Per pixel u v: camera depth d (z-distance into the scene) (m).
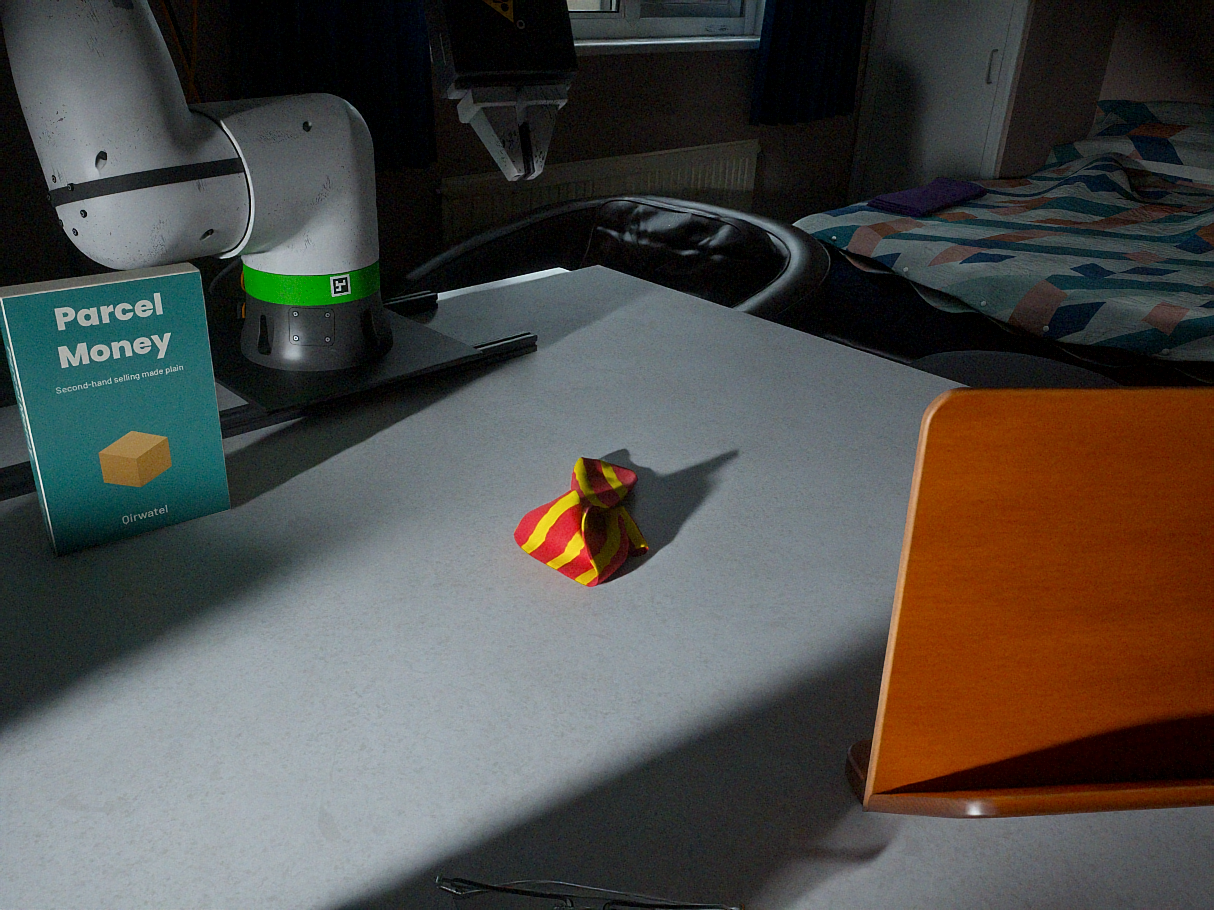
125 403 0.752
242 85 1.027
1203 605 0.542
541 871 0.526
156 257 0.877
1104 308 2.239
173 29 1.024
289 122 0.949
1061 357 2.359
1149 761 0.576
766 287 2.260
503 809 0.562
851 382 1.156
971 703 0.546
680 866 0.533
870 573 0.797
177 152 0.857
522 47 0.622
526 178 0.648
